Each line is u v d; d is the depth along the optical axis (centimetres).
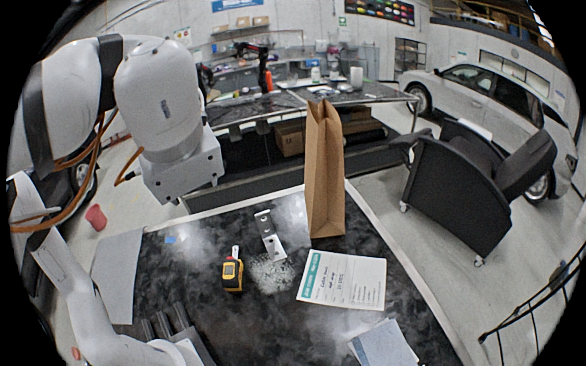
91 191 212.5
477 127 143.3
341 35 443.6
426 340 29.7
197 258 52.7
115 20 205.0
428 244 136.0
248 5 339.3
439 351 26.3
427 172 128.0
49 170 5.7
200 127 18.1
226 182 163.2
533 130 113.6
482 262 102.3
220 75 383.9
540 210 124.2
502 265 99.8
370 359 28.9
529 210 131.6
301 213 64.7
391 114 347.5
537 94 91.9
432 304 36.4
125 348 12.6
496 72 148.7
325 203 52.2
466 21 332.1
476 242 105.7
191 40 349.8
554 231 90.3
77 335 6.8
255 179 166.4
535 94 95.1
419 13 433.5
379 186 193.9
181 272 48.7
